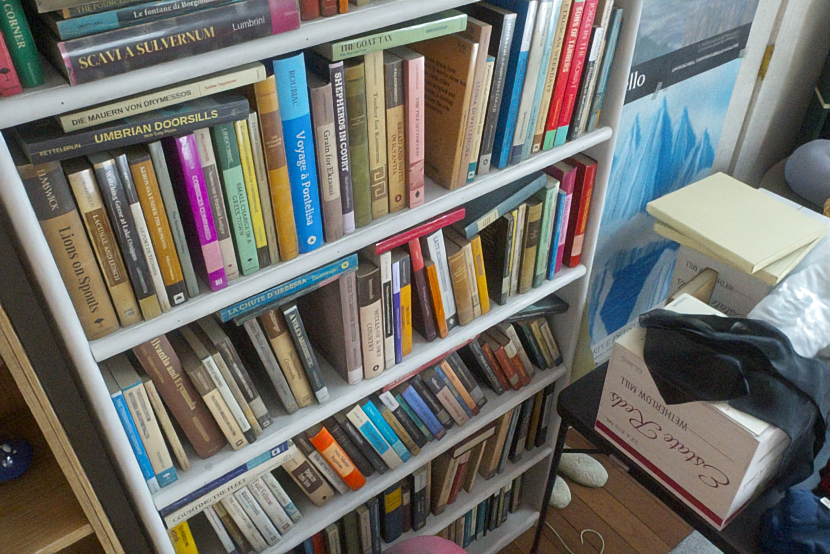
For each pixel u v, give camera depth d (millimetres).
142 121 706
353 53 823
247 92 794
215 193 816
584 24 1043
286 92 796
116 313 825
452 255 1141
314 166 877
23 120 636
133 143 711
